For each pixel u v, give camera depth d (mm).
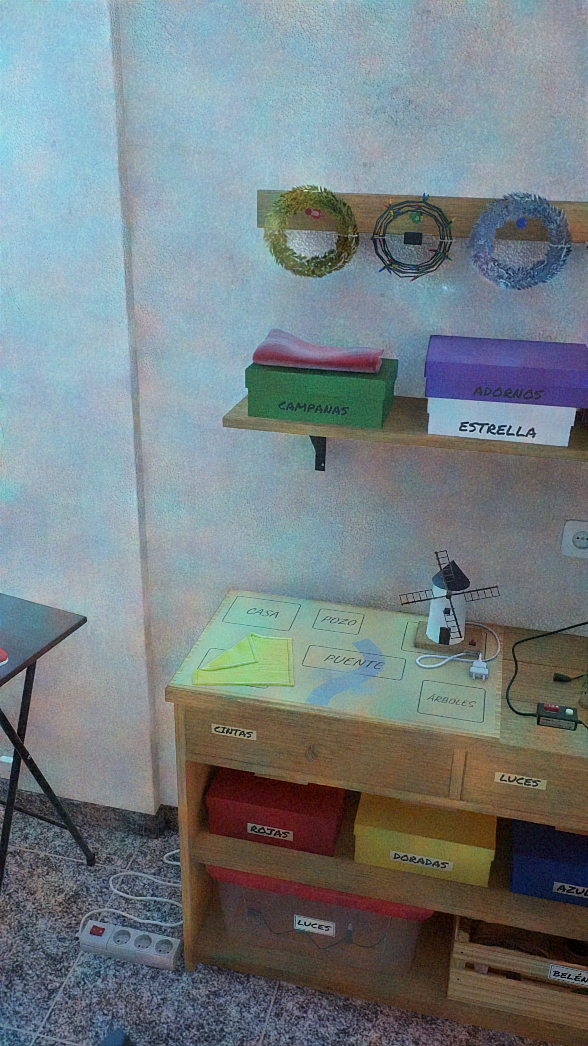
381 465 1841
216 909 2050
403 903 1747
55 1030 1844
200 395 1874
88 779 2336
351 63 1556
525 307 1649
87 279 1783
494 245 1619
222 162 1675
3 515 2063
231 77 1612
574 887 1714
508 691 1666
